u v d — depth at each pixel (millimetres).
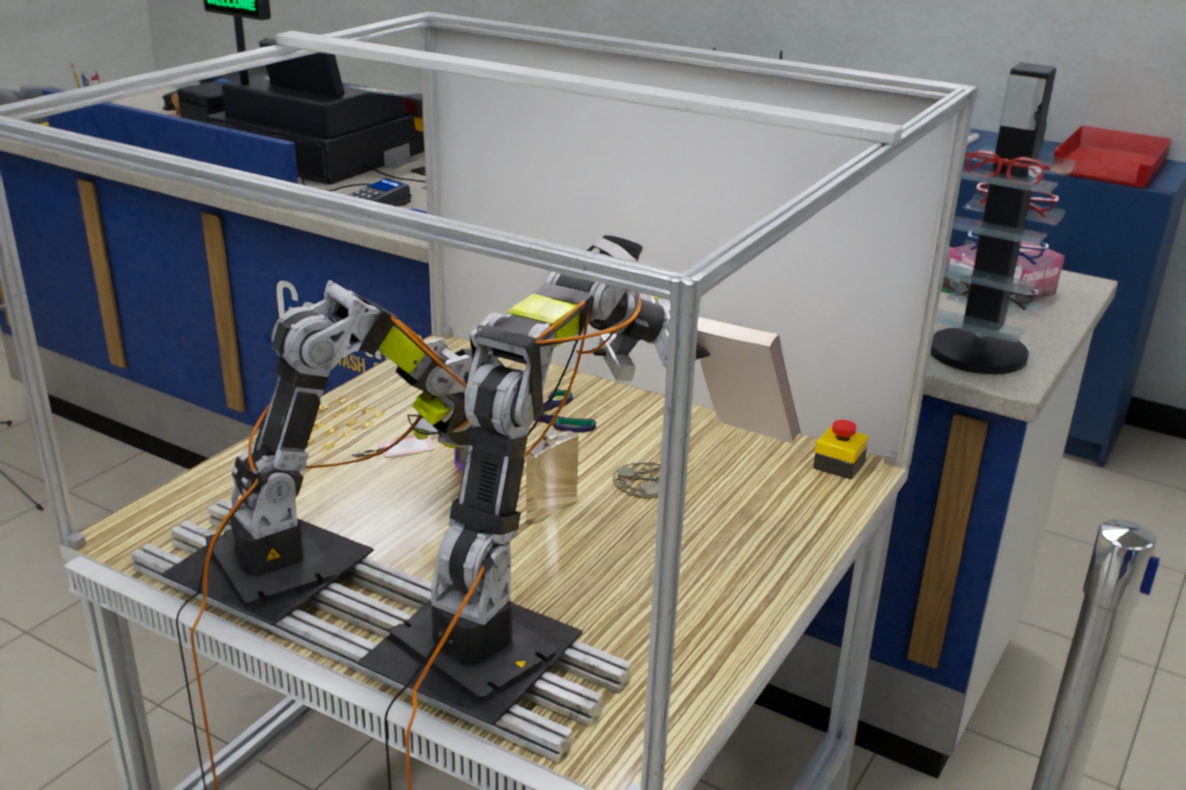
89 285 3353
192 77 1726
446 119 2237
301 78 2926
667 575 1171
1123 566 1568
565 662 1532
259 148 2730
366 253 2724
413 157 3144
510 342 1372
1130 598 1591
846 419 2052
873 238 1897
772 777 2474
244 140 2746
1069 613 2991
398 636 1518
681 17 4169
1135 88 3497
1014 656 2838
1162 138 3492
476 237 1127
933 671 2343
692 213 2047
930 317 1879
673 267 2110
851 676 2201
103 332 3407
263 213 2782
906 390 1972
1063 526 3344
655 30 4241
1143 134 3515
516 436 1424
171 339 3248
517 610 1586
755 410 1710
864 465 2019
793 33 3978
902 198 1847
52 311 3504
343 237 2673
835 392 2042
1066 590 3077
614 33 4333
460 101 2204
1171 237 3510
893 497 1979
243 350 3100
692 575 1728
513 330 1409
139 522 1815
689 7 4139
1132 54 3466
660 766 1303
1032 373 2068
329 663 1539
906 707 2409
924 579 2258
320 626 1558
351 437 2062
